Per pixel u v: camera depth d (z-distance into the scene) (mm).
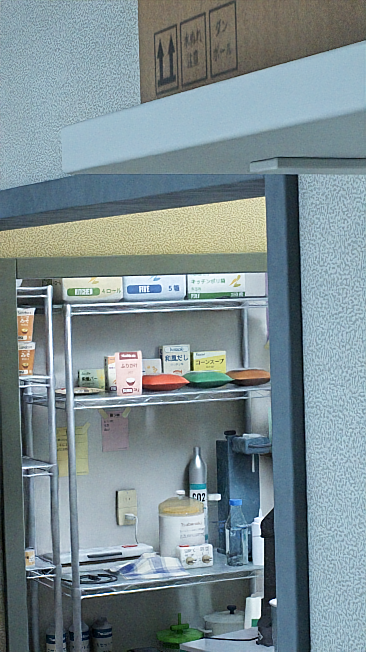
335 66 408
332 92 410
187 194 1076
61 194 1234
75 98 1224
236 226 1947
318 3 450
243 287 5468
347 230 866
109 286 5164
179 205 1226
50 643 5339
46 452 5417
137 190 1100
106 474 5513
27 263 1822
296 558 917
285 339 916
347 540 879
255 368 5446
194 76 532
